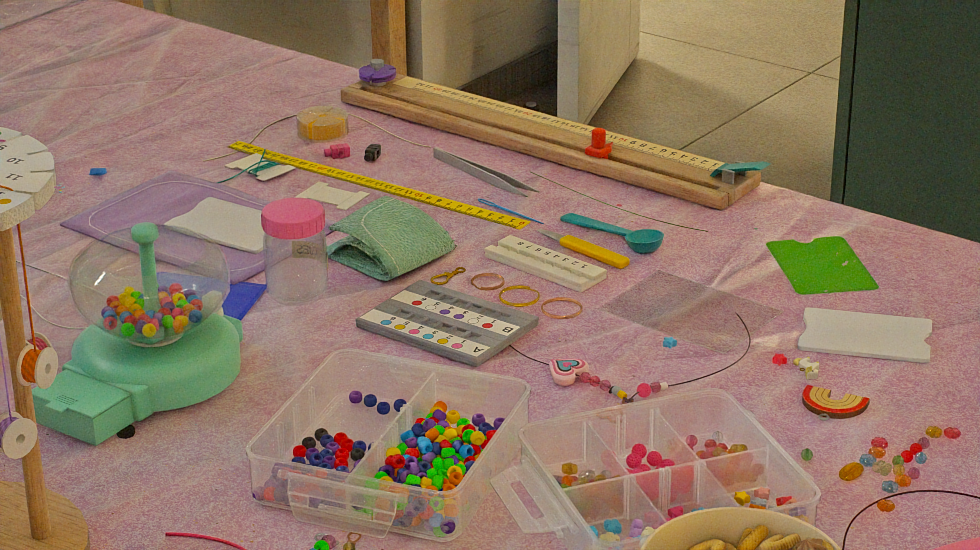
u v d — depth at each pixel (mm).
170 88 1837
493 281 1480
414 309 1426
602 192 1621
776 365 1363
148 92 1828
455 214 1586
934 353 1376
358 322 1414
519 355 1379
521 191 1624
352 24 3665
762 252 1520
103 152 1705
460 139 1723
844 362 1366
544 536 1182
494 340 1382
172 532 1186
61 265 1511
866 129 2746
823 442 1273
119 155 1699
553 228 1561
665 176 1615
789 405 1315
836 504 1210
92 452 1271
